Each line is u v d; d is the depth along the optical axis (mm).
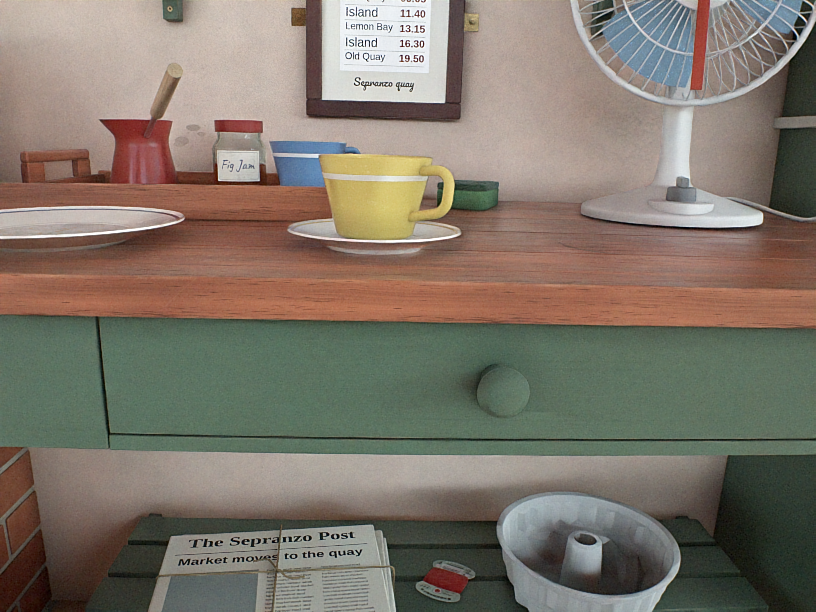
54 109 919
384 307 392
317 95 909
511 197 974
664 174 761
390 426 447
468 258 471
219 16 896
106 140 933
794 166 923
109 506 1082
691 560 970
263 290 387
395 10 894
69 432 443
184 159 944
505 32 914
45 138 929
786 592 916
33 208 571
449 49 899
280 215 651
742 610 869
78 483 1070
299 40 908
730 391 449
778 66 685
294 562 800
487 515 1109
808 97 890
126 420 440
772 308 401
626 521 932
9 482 988
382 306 392
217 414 441
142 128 776
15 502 1005
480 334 432
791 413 455
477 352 436
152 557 944
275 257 454
